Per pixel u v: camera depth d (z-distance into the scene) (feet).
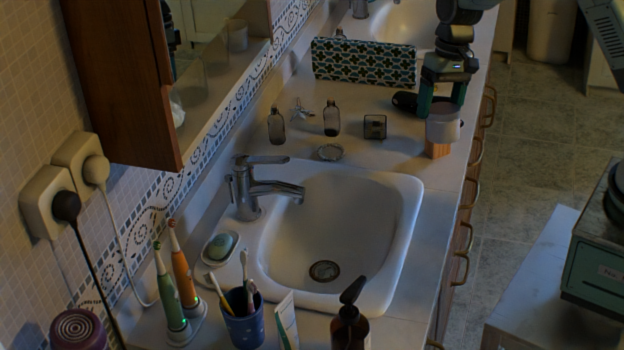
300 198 4.630
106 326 4.003
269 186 4.645
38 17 3.030
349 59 6.100
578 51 12.240
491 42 6.779
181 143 3.733
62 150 3.327
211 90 4.136
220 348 4.076
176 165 3.593
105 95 3.438
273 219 4.918
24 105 3.040
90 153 3.422
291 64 6.407
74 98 3.415
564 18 11.287
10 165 3.003
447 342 7.467
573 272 4.162
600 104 10.877
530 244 8.544
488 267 8.293
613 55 3.634
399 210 4.875
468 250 6.434
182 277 4.030
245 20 4.580
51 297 3.434
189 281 4.078
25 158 3.103
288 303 3.728
